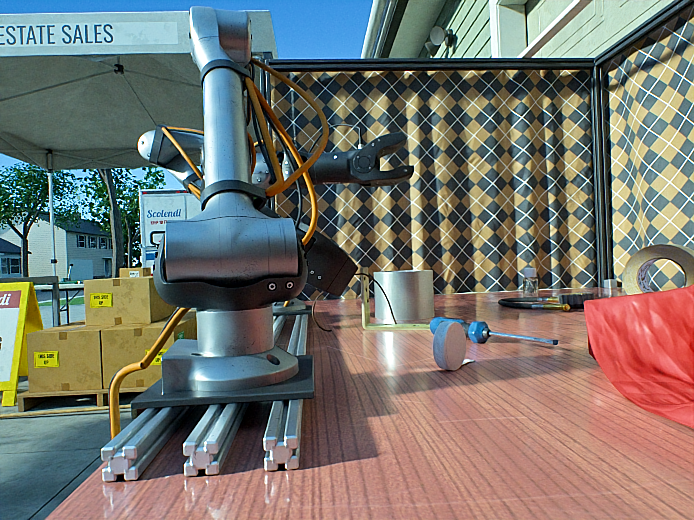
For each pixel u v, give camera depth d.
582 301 0.961
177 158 0.964
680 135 1.225
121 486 0.251
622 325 0.425
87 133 5.158
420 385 0.429
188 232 0.360
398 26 3.864
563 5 2.194
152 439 0.282
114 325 3.098
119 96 4.644
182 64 4.013
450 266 1.497
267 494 0.236
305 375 0.380
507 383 0.424
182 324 3.095
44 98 4.345
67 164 5.441
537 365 0.488
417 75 1.486
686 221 1.216
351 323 0.878
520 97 1.513
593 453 0.269
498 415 0.340
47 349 2.858
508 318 0.859
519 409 0.351
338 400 0.393
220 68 0.508
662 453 0.264
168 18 2.601
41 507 1.651
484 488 0.234
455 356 0.479
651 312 0.415
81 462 2.031
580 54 2.081
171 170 0.964
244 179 0.425
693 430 0.295
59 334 2.862
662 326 0.407
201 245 0.358
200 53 0.533
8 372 2.984
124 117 4.929
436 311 1.019
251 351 0.368
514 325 0.771
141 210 7.601
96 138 5.252
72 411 2.689
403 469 0.259
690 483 0.229
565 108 1.532
